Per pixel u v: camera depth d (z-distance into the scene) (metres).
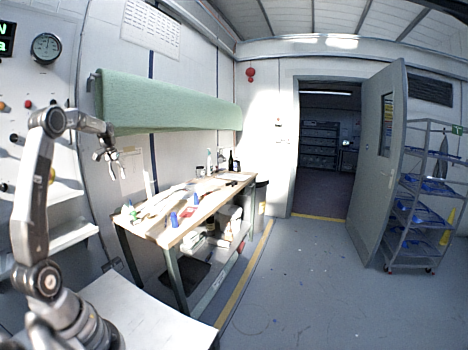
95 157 0.494
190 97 1.316
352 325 0.795
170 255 0.669
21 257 0.164
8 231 0.348
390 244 1.235
